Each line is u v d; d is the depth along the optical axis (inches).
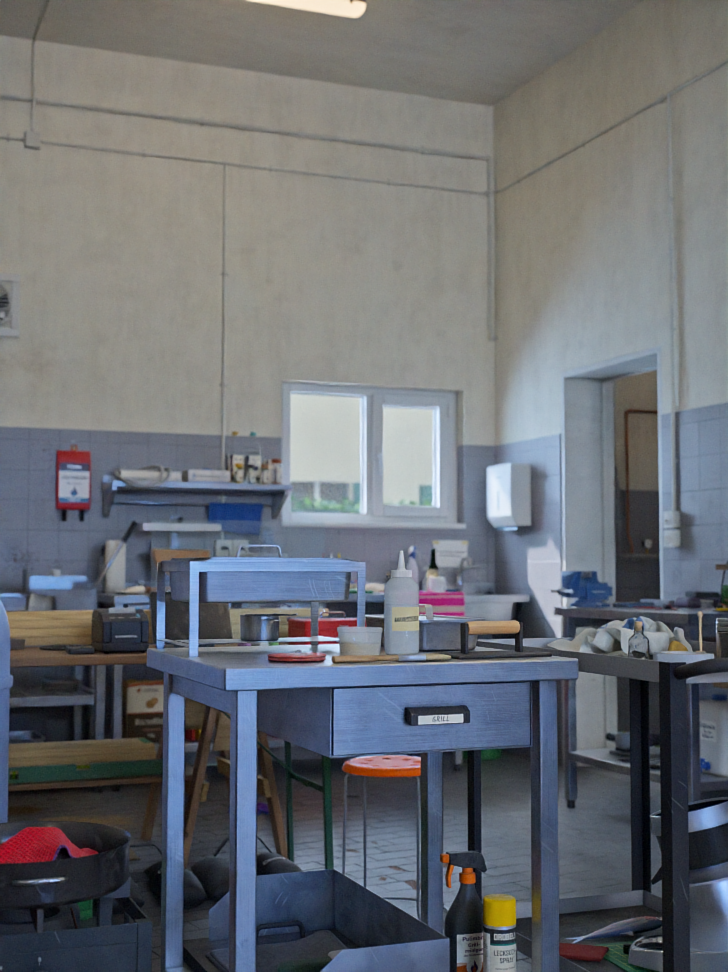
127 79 274.87
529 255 288.64
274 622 107.72
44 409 264.72
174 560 106.65
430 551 294.05
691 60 234.67
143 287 273.58
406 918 101.76
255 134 284.54
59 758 183.38
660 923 117.00
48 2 248.91
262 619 106.84
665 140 241.56
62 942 82.93
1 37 265.83
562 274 275.14
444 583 264.59
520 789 241.92
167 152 277.12
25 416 263.27
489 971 99.03
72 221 268.95
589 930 118.52
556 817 99.34
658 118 243.82
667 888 92.32
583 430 274.73
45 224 266.91
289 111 287.73
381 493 293.21
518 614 288.75
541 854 98.73
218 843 194.09
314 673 91.72
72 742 189.84
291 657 94.89
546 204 282.15
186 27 261.92
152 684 245.33
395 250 295.14
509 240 297.52
